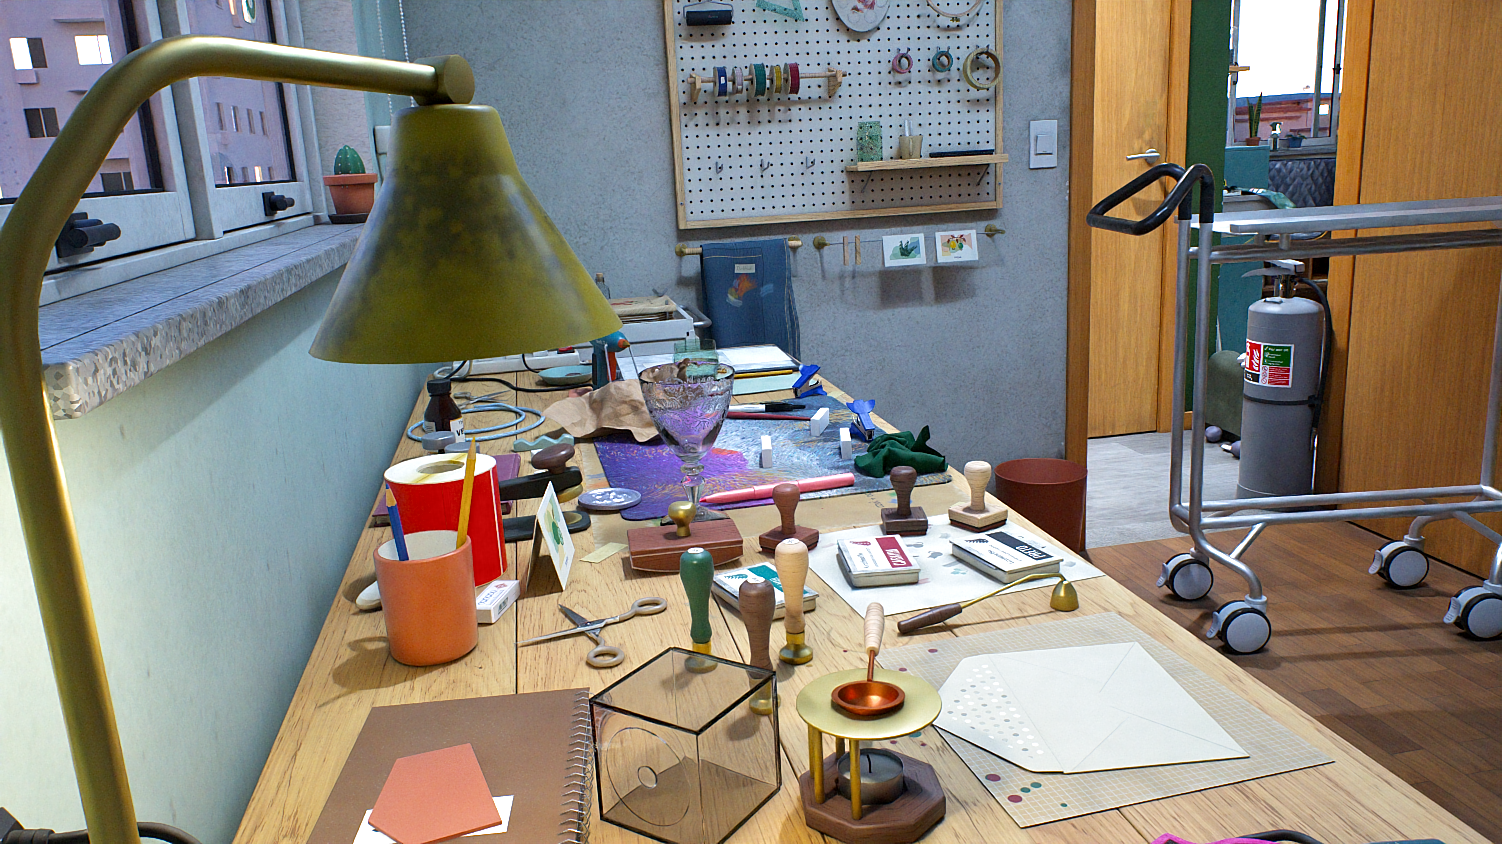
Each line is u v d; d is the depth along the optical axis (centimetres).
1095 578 95.0
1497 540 243.5
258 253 104.6
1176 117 394.6
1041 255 286.5
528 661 85.1
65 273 73.8
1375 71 290.4
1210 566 291.1
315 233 135.4
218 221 108.0
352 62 34.8
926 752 69.4
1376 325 298.7
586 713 73.3
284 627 87.7
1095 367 411.9
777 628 88.6
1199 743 68.3
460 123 38.2
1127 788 64.2
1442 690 222.1
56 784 46.7
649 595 96.7
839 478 122.8
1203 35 391.4
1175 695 74.2
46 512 26.5
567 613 92.9
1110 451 401.1
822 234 273.8
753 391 175.3
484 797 63.7
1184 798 63.1
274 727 81.8
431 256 37.1
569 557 105.1
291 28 161.0
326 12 163.8
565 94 254.7
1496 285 260.5
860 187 270.7
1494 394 251.8
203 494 70.5
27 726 44.7
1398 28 281.6
